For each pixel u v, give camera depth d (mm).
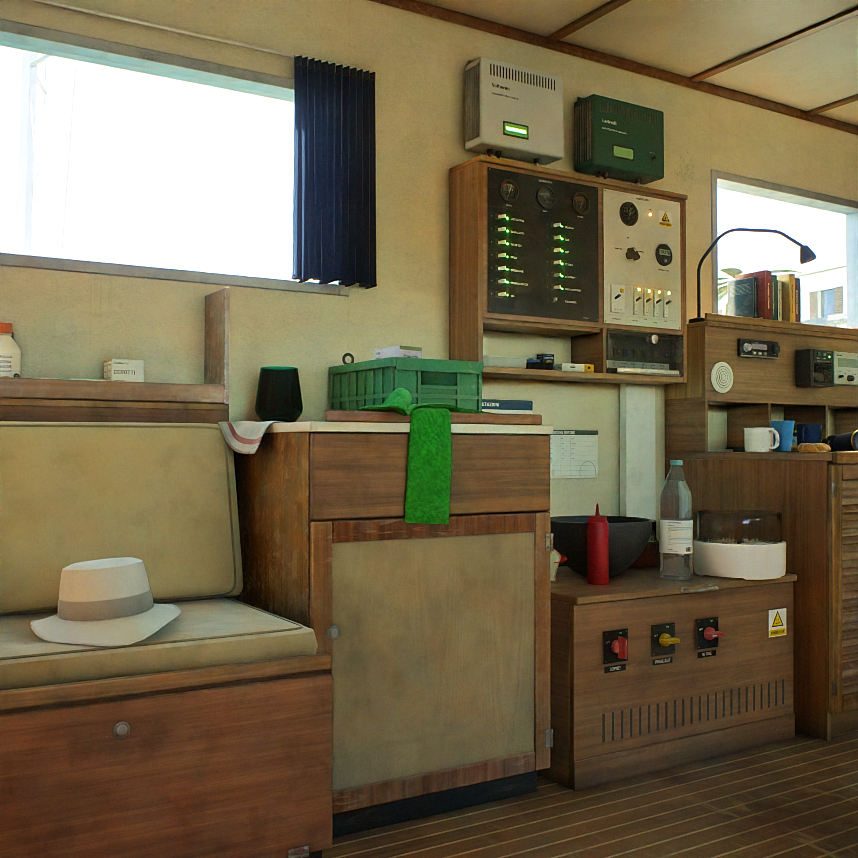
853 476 2736
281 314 2526
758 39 3002
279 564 2079
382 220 2687
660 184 3241
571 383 3028
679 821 2107
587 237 2869
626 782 2358
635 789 2309
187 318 2396
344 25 2634
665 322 3029
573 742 2307
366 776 2005
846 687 2718
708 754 2536
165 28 2359
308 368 2564
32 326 2207
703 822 2101
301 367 2553
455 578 2126
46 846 1531
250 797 1710
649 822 2103
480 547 2161
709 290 3355
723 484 3014
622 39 3010
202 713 1668
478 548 2158
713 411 3356
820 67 3219
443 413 2095
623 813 2156
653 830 2058
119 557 2032
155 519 2086
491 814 2152
